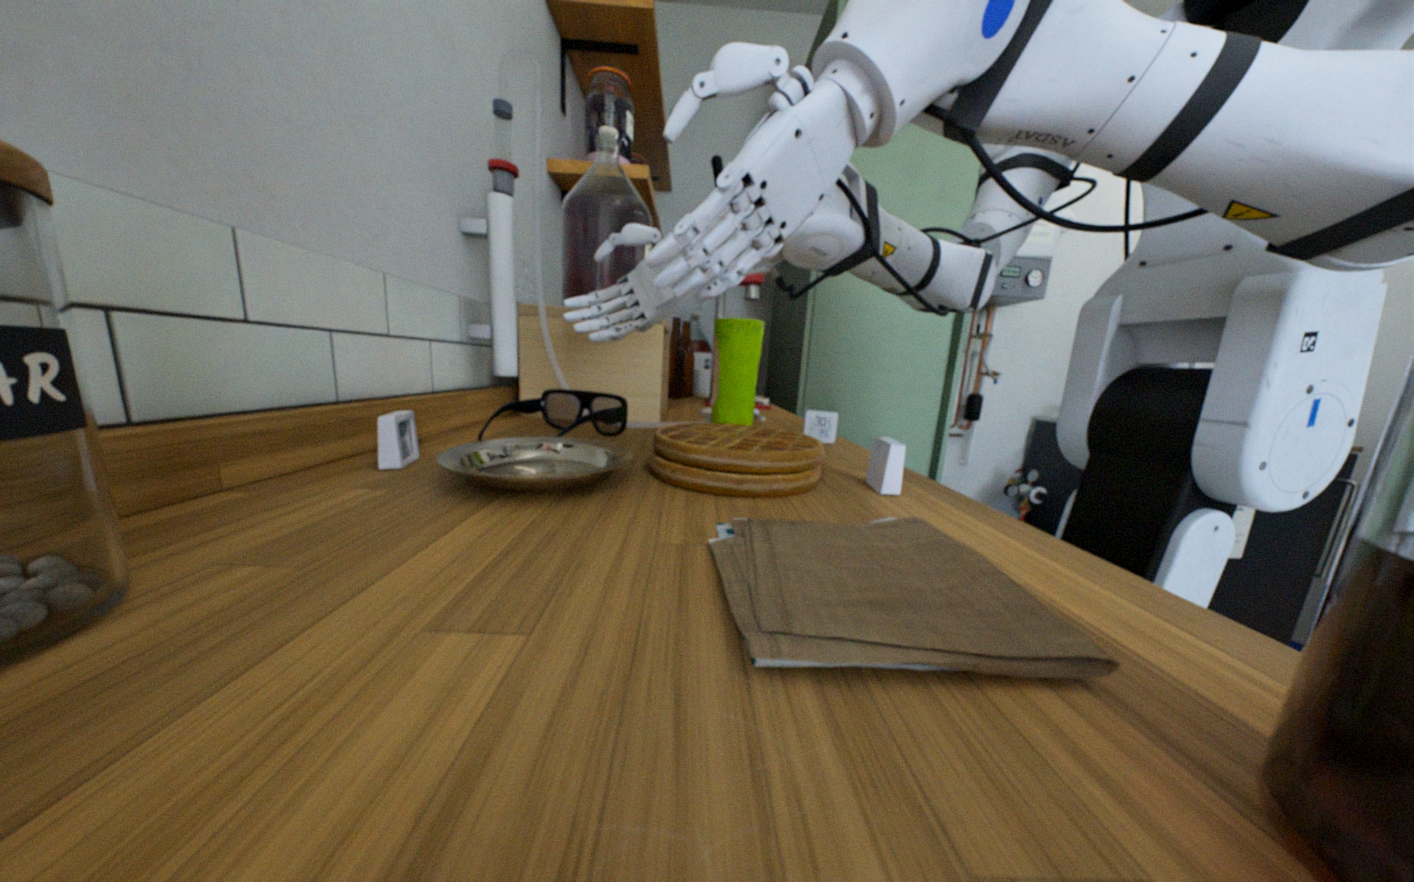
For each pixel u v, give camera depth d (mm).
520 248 816
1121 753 123
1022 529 310
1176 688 152
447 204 571
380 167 448
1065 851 97
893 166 1258
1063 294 1921
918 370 1376
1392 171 240
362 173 424
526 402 582
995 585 190
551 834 94
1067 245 1880
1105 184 1835
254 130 320
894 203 1277
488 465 381
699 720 126
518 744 115
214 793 98
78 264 227
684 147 1775
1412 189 239
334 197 393
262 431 317
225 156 301
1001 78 297
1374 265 291
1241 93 257
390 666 141
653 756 114
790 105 283
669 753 115
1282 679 160
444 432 551
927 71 265
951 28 253
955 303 597
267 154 330
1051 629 161
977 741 125
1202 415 454
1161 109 273
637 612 179
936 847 96
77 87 228
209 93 289
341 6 390
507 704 128
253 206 322
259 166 325
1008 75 295
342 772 105
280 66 337
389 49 452
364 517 262
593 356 717
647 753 115
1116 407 536
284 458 335
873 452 411
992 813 104
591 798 102
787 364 1557
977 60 275
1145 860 96
